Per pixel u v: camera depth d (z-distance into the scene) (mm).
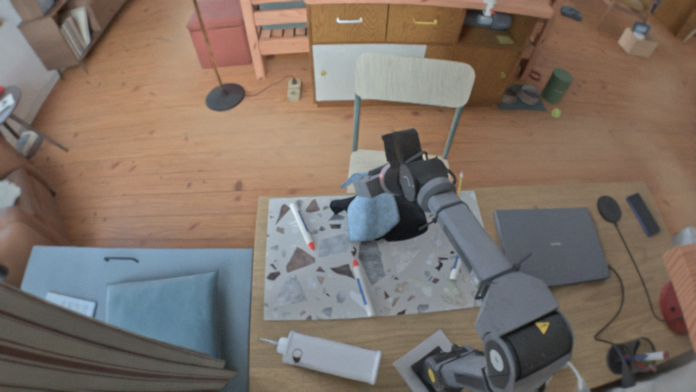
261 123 2006
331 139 1945
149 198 1717
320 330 708
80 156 1871
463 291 754
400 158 525
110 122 2026
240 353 895
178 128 1987
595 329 694
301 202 872
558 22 2883
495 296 320
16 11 1652
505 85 1907
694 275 280
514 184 1808
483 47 1659
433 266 787
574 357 662
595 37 2807
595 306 725
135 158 1861
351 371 561
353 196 873
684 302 283
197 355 507
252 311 725
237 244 1594
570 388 624
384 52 1693
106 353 243
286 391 636
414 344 694
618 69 2532
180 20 2703
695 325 263
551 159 1914
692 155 2011
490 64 1790
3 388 161
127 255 1036
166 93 2164
